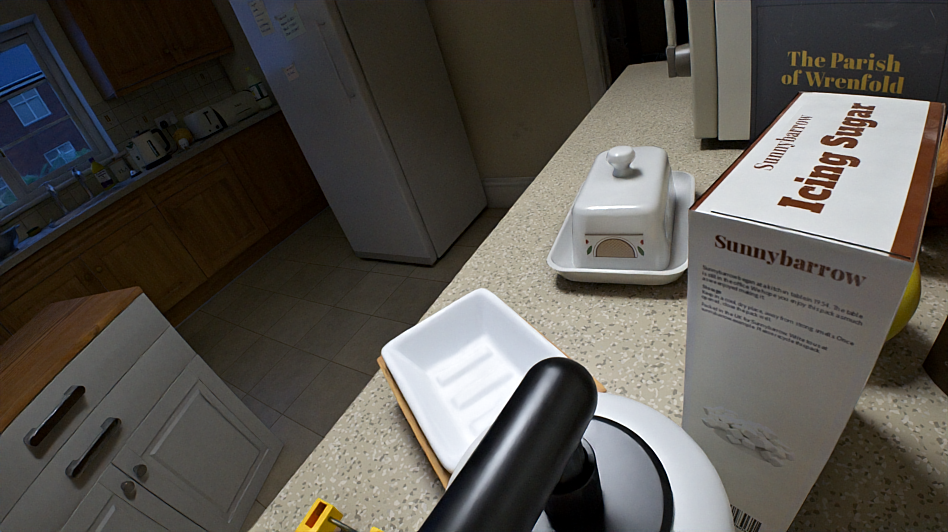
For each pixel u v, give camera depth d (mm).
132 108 2525
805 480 118
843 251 77
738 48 388
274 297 2427
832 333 88
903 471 160
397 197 1931
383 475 249
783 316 96
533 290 355
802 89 246
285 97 1879
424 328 281
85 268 1990
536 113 2038
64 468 786
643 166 346
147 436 996
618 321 298
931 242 258
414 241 2076
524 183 2317
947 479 148
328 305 2175
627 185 327
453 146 2184
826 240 79
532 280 367
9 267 1662
